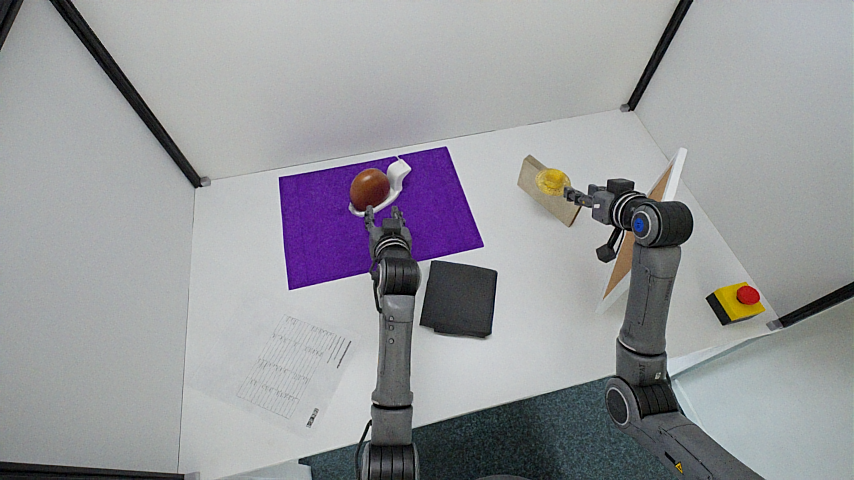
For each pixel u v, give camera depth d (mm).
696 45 988
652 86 1157
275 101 951
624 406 681
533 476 1437
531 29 954
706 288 954
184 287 923
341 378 844
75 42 717
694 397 1488
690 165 1080
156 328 783
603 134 1202
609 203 707
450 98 1067
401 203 1067
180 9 746
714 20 928
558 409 1549
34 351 512
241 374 846
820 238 800
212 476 753
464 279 938
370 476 613
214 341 881
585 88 1153
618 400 695
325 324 902
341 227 1028
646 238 625
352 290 944
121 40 765
